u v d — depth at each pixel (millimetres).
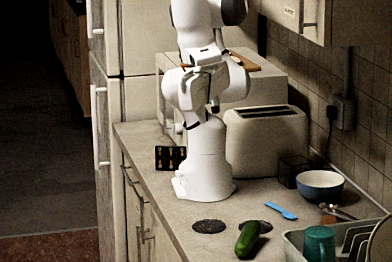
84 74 6141
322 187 2462
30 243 4424
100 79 3460
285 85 2883
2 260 4237
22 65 8213
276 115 2701
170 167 2796
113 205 3434
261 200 2547
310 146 2991
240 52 3196
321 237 2046
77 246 4386
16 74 7877
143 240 2846
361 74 2530
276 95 2886
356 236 2122
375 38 1976
